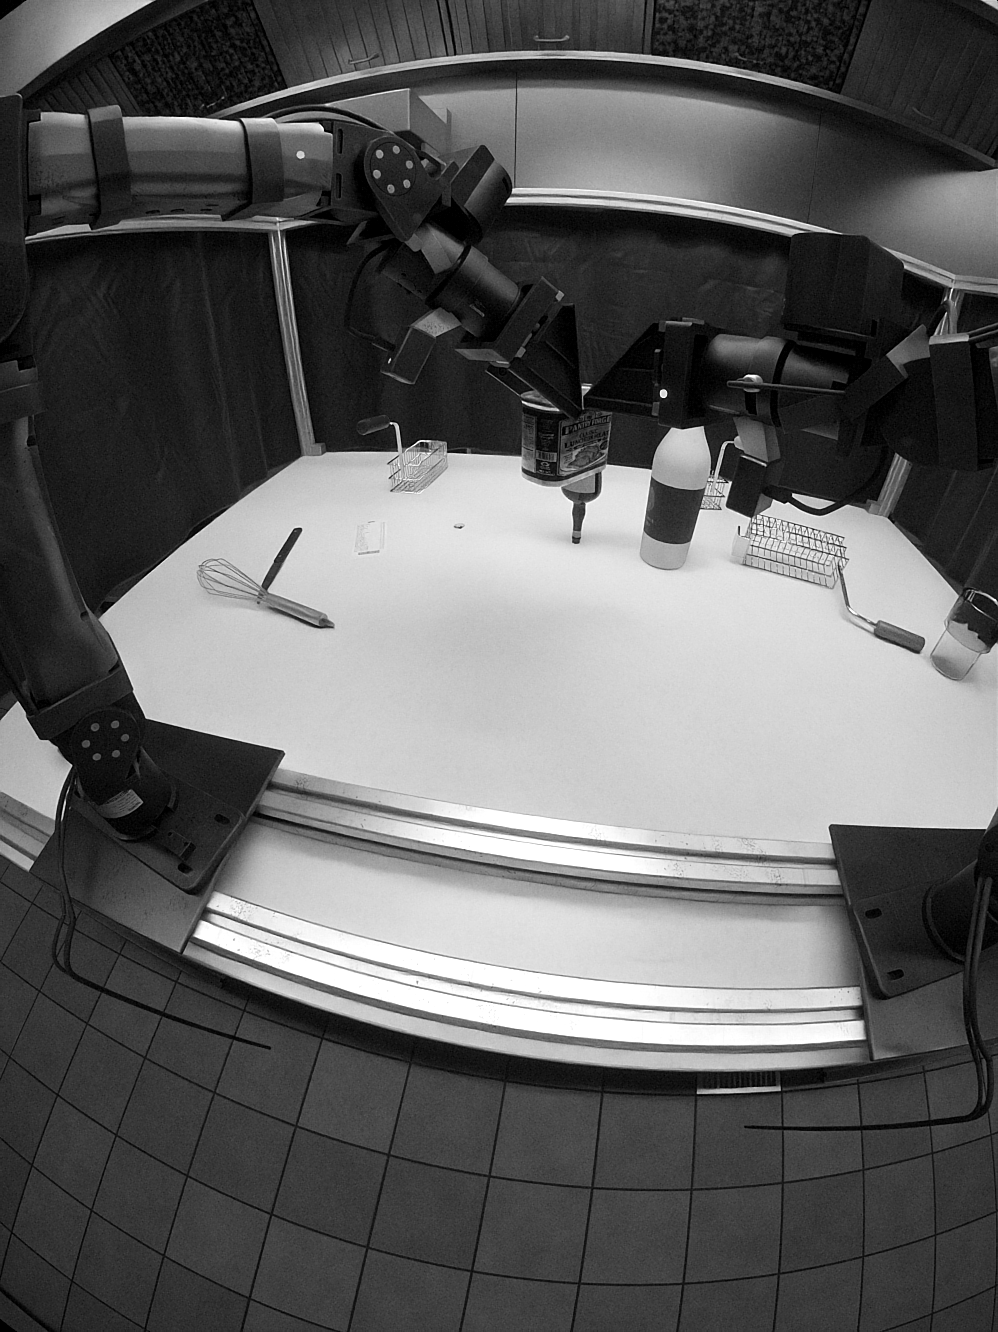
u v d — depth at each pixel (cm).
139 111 82.2
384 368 34.5
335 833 37.1
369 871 36.5
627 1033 24.6
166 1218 49.4
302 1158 65.7
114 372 54.8
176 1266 41.9
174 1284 38.6
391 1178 64.9
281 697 50.5
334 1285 46.5
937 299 65.1
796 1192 58.0
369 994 26.1
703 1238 54.1
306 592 65.7
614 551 75.1
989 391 15.3
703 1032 24.3
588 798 42.1
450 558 72.5
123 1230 44.2
